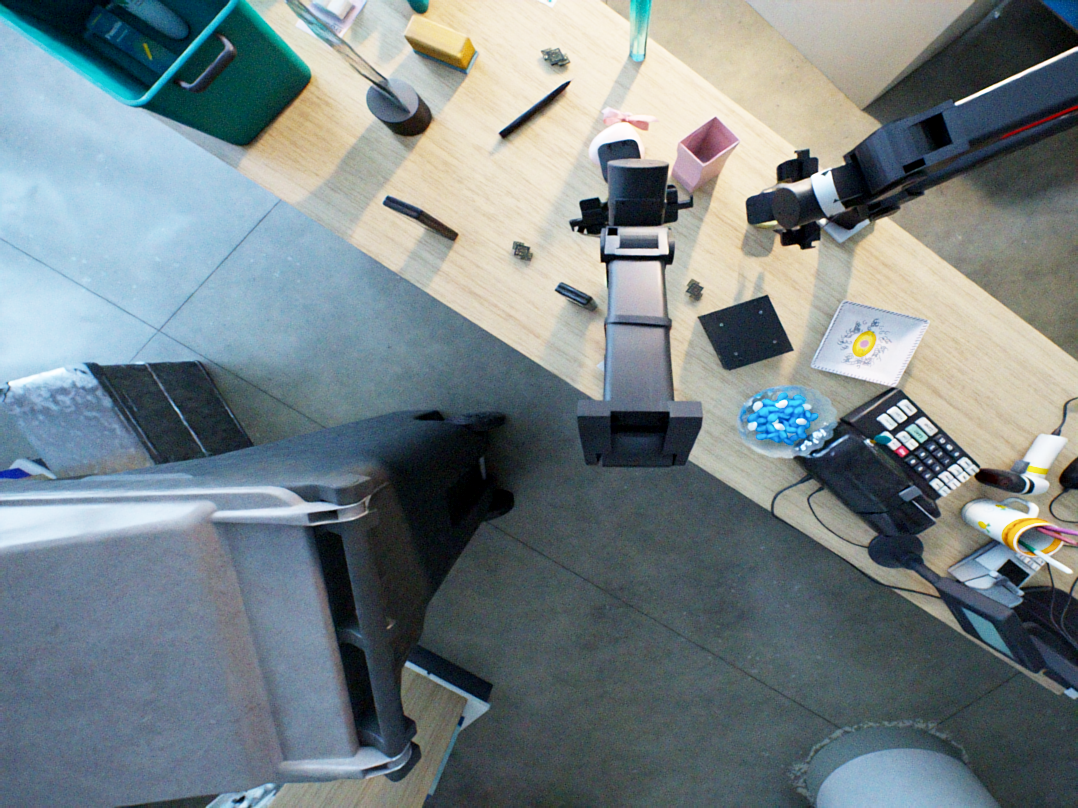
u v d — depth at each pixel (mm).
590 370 668
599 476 1708
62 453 1327
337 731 657
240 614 612
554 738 1956
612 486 1716
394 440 1053
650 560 1780
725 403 678
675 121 599
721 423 685
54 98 1447
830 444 618
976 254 1540
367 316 1587
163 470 810
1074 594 743
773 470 700
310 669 635
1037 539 641
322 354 1615
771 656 1870
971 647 1859
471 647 1863
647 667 1882
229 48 461
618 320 275
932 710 1923
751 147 606
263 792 1353
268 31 501
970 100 301
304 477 628
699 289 636
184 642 581
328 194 619
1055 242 1532
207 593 578
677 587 1804
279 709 649
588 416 230
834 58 1348
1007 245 1534
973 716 1929
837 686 1899
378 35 579
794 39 1387
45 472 1589
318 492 601
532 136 603
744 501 1728
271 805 1171
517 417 1661
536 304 649
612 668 1883
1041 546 630
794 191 393
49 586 541
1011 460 696
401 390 1641
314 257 1546
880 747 1852
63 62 463
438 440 1160
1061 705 1917
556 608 1825
